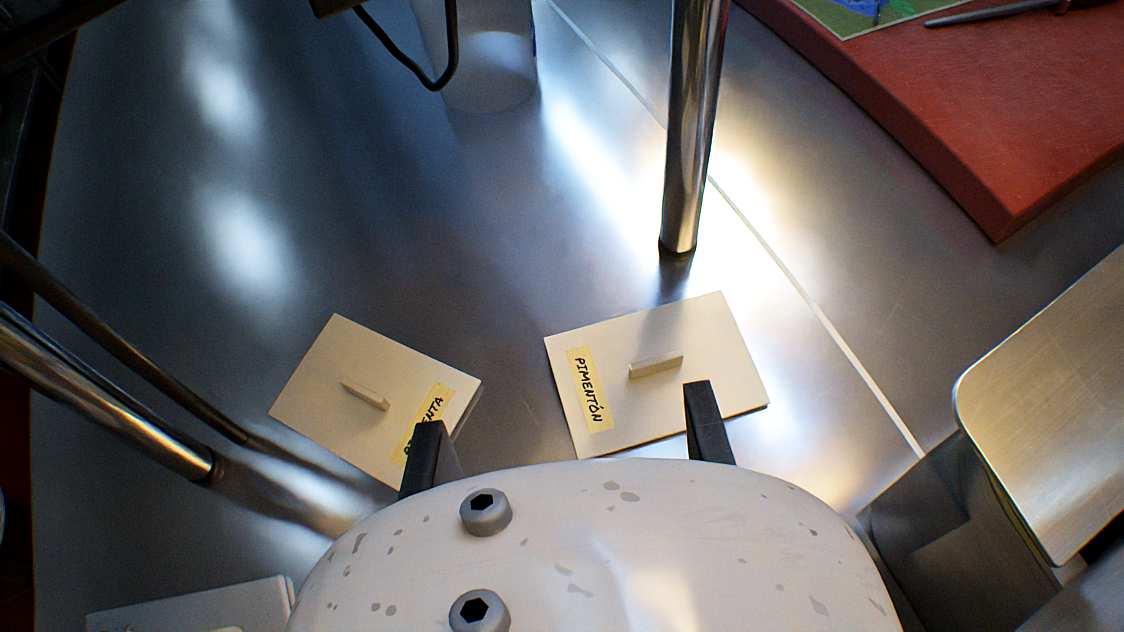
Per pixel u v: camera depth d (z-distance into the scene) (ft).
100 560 1.380
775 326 1.584
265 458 1.512
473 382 1.551
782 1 2.060
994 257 1.627
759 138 1.914
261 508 1.444
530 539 0.184
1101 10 2.020
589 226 1.790
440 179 1.931
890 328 1.549
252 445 1.532
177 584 1.346
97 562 1.377
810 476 1.382
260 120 2.185
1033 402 0.746
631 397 1.498
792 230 1.728
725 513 0.192
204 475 1.456
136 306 1.801
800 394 1.485
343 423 1.522
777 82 2.043
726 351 1.536
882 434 1.411
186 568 1.368
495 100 2.080
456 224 1.835
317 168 2.014
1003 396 0.757
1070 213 1.684
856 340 1.542
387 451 1.477
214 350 1.689
